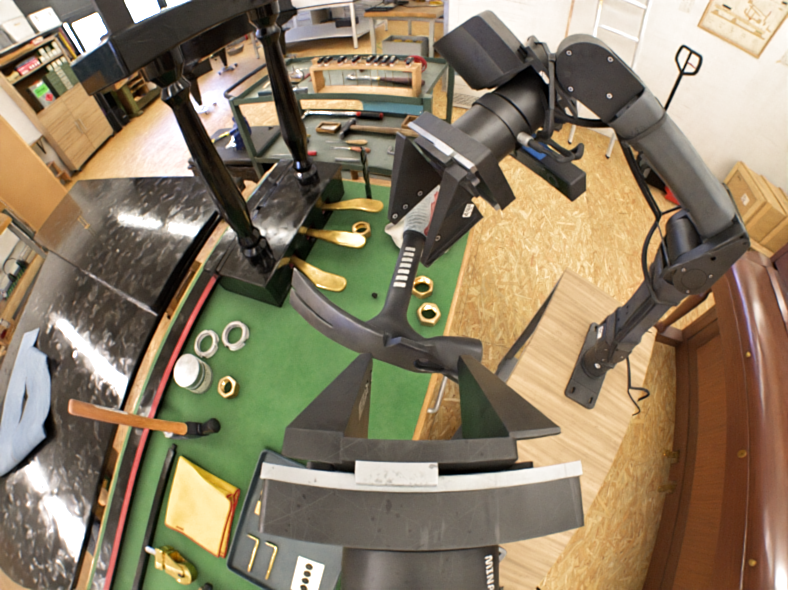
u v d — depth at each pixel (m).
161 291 0.623
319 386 0.537
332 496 0.079
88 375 0.545
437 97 2.461
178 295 1.066
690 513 0.697
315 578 0.370
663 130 0.170
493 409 0.111
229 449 0.480
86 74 0.148
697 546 0.572
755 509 0.336
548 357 0.607
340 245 0.631
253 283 0.533
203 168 0.357
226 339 0.574
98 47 0.124
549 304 0.663
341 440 0.086
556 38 1.671
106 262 0.688
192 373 0.493
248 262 0.553
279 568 0.376
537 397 0.570
